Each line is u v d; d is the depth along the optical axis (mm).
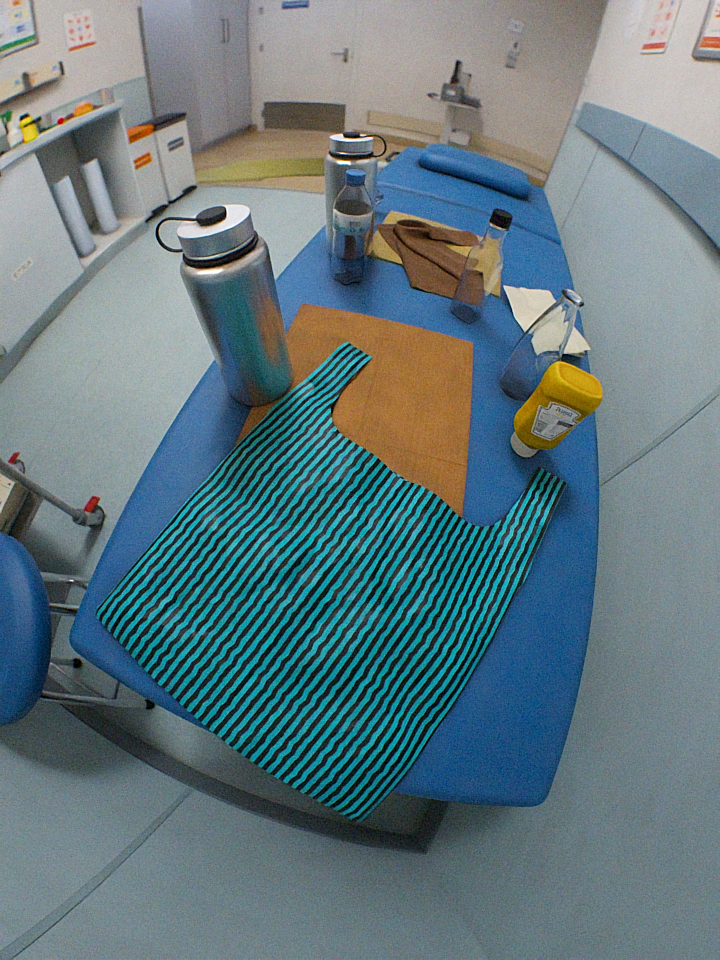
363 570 371
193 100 1949
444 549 377
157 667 306
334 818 674
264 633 338
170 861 320
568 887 202
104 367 1220
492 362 522
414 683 326
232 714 301
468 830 493
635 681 339
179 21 1114
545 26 1042
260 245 287
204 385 466
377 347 509
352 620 346
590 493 437
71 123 749
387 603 351
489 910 275
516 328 567
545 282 657
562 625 360
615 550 502
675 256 412
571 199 995
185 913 213
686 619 295
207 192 1963
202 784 635
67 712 628
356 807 261
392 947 225
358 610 352
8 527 596
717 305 312
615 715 343
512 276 647
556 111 1824
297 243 1629
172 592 342
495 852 380
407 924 288
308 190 1975
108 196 1337
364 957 199
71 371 1208
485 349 533
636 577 425
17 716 300
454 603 352
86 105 758
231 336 339
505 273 648
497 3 995
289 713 305
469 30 1371
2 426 1079
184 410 449
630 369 569
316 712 306
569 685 329
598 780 300
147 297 1408
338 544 380
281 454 407
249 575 355
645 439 489
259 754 282
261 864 407
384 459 431
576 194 942
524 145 2305
